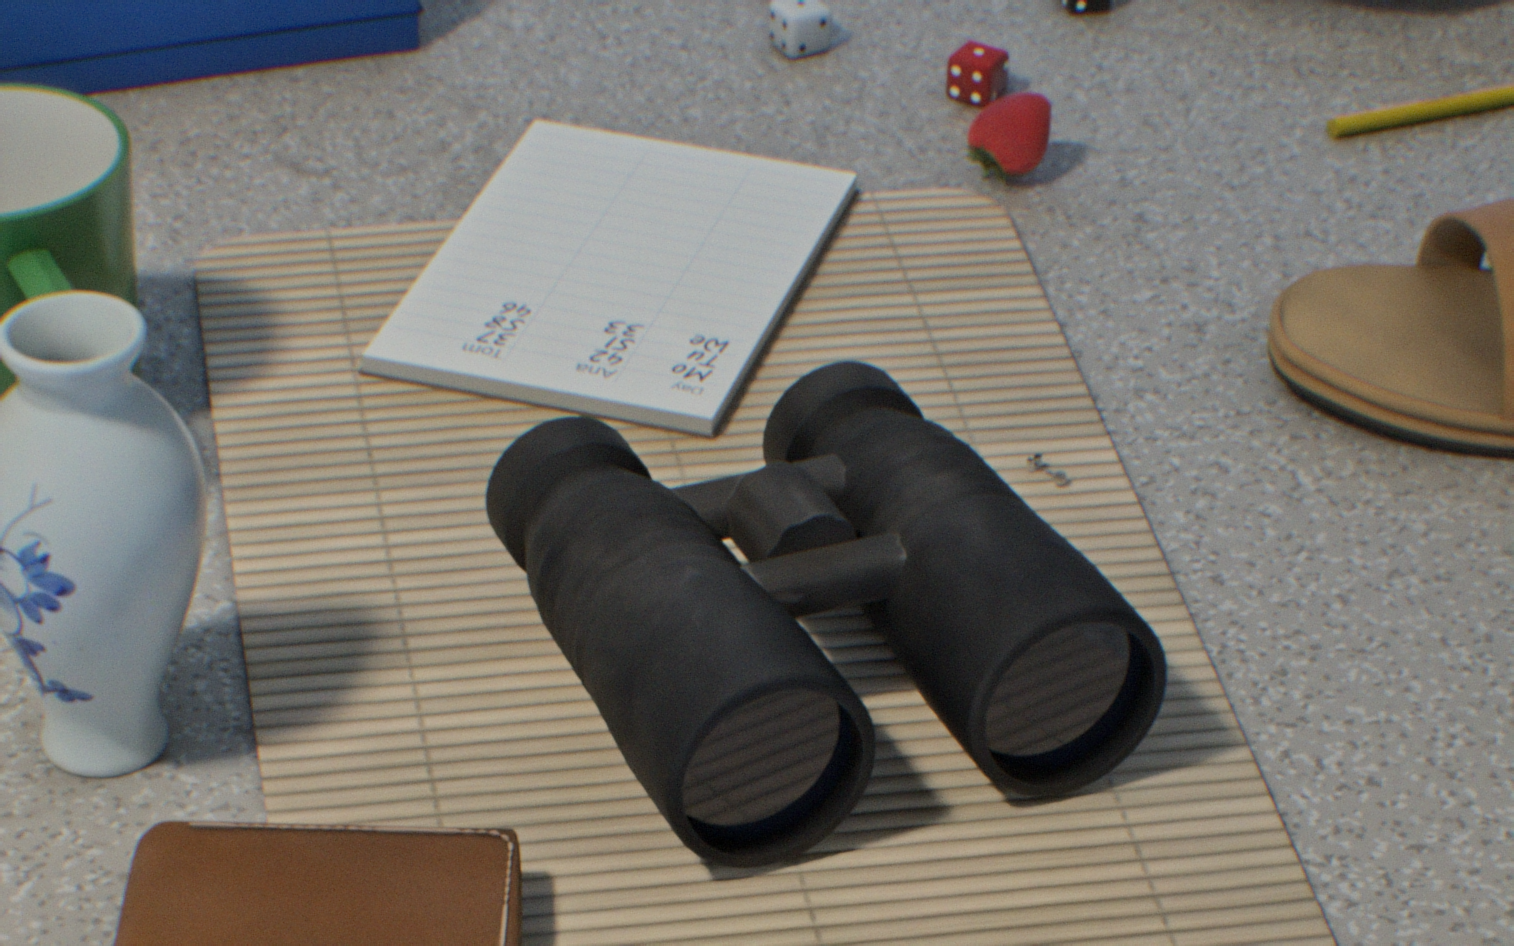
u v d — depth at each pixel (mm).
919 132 1278
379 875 952
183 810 1002
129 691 994
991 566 994
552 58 1310
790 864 988
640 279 1183
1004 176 1248
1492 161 1277
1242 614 1079
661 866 986
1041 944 967
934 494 1024
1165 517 1113
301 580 1074
